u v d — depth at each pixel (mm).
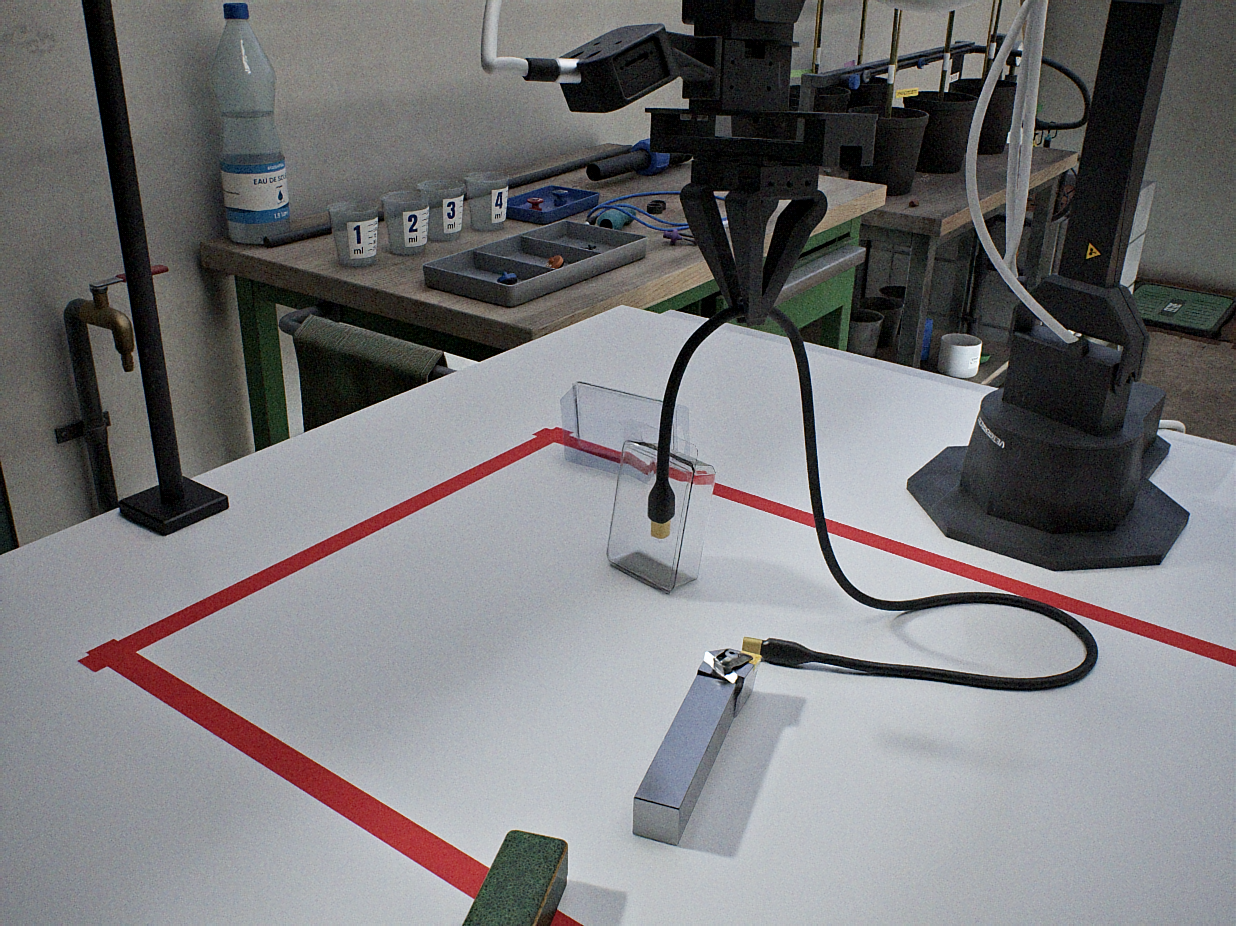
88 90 1539
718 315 654
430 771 676
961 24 3882
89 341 1591
